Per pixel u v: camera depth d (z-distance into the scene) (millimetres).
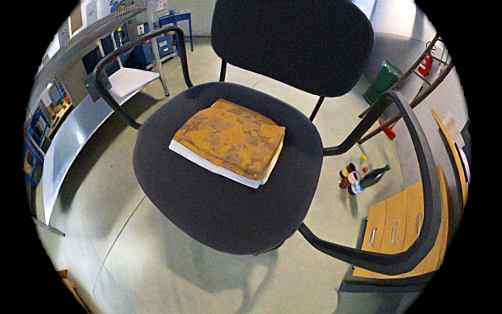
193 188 231
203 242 197
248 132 276
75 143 464
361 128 241
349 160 868
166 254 469
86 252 268
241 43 331
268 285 437
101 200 521
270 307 361
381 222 424
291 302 373
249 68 382
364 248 432
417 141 69
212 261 490
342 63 236
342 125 1082
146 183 231
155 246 479
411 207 262
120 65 1103
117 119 903
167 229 541
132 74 966
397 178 813
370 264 68
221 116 297
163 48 1411
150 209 578
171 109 331
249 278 457
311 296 383
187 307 318
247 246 197
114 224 474
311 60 279
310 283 432
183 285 393
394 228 298
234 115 303
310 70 297
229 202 224
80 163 603
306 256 521
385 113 1488
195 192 228
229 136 267
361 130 244
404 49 728
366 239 462
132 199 584
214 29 318
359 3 1312
